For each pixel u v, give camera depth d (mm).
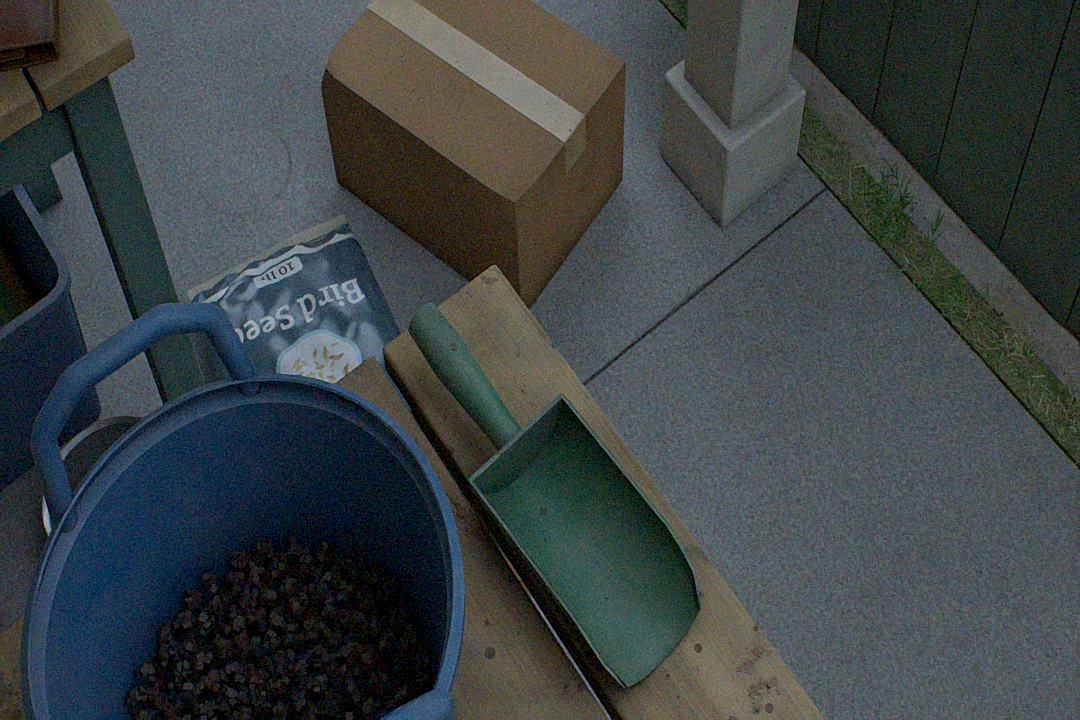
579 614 795
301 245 1963
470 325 906
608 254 2028
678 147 2050
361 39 1960
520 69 1926
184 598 792
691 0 1892
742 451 1868
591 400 877
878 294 1984
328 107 1985
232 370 725
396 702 749
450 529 687
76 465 1847
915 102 2022
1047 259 1917
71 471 1842
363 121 1942
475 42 1951
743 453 1867
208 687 758
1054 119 1796
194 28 2262
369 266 1959
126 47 1208
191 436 738
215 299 1931
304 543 808
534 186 1836
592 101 1896
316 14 2271
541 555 816
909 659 1724
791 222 2048
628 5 2264
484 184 1833
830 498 1832
